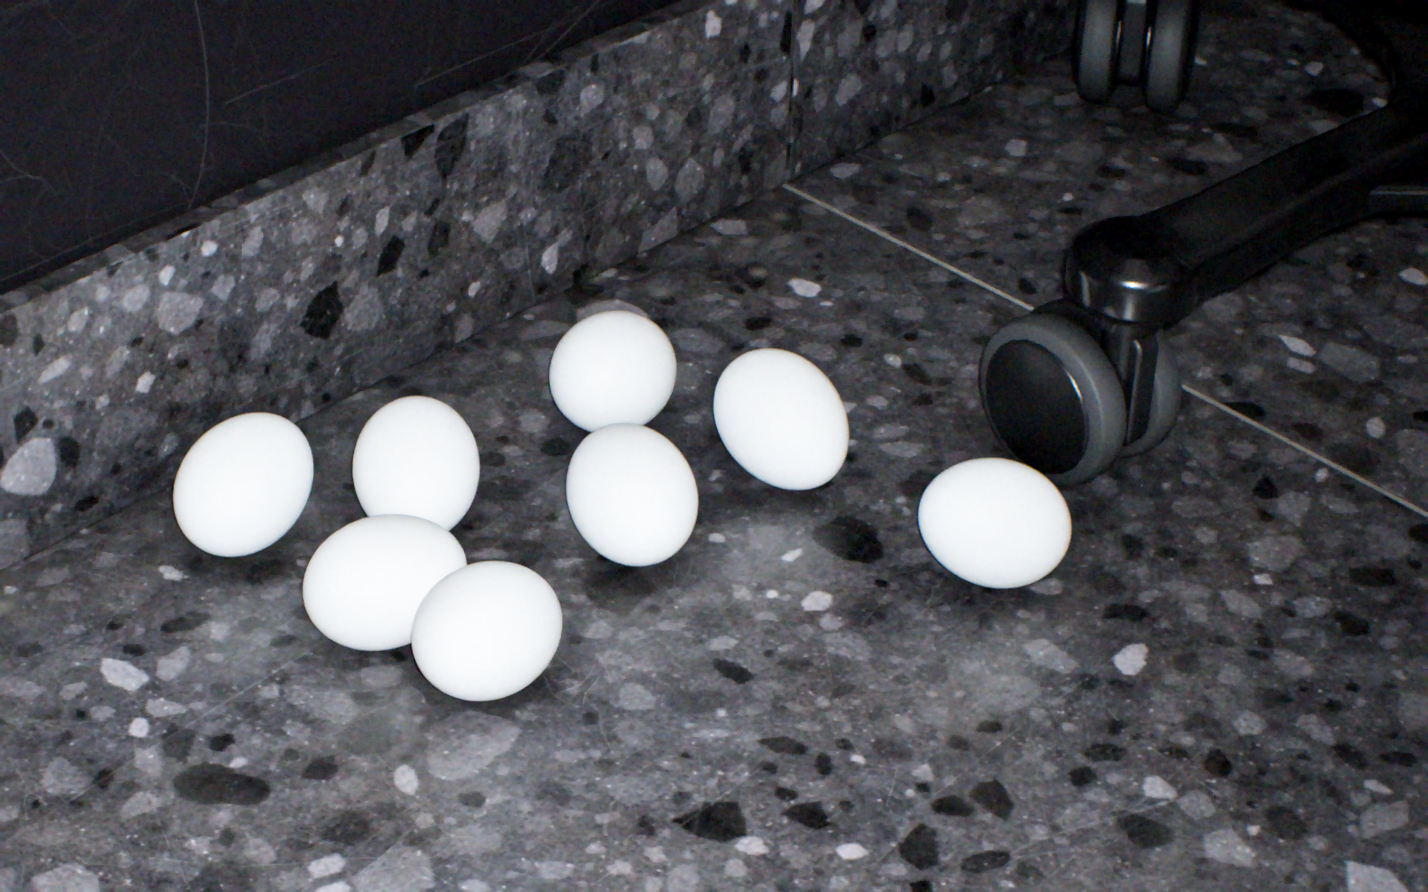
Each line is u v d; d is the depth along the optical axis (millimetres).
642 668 1081
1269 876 996
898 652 1087
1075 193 1336
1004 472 1091
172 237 1110
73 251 1095
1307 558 1129
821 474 1144
